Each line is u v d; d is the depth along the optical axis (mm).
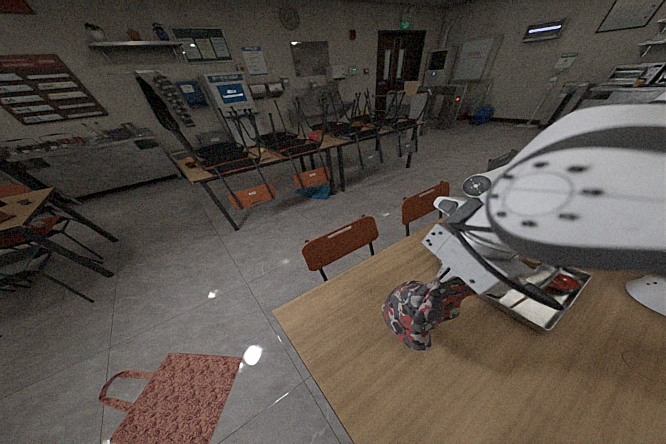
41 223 1661
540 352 481
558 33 3536
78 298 1529
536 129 4103
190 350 1163
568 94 3793
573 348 482
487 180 515
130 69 2632
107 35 2390
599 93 3561
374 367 482
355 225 876
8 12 2007
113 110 2767
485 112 4559
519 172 125
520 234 124
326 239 821
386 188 2563
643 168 86
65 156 2492
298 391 973
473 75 4544
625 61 3218
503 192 131
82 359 1169
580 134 117
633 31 3040
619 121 156
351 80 4277
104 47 2426
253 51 3166
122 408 970
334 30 3572
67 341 1263
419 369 472
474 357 483
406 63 4897
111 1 2272
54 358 1186
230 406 947
